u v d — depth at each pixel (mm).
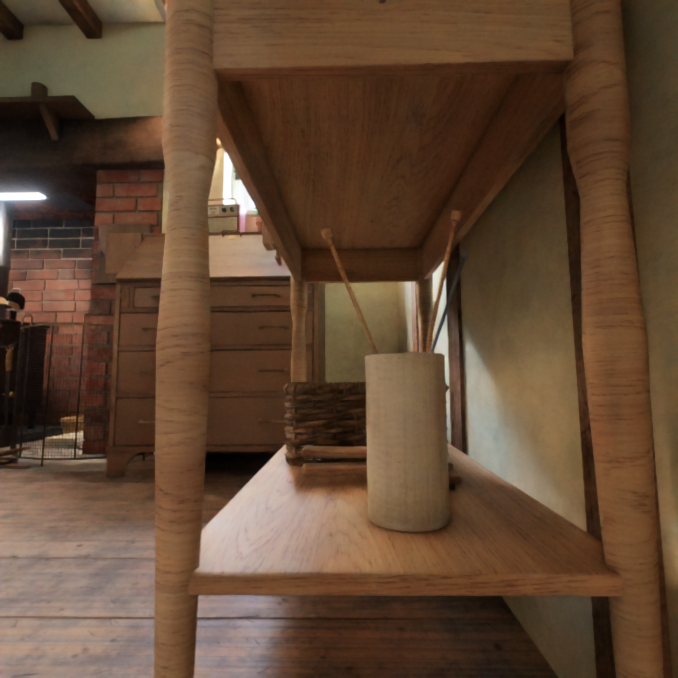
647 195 341
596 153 316
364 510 434
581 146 324
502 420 668
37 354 2627
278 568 303
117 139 2157
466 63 335
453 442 951
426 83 482
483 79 476
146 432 1572
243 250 1755
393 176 702
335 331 2059
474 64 336
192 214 321
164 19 465
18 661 532
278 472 615
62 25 2265
